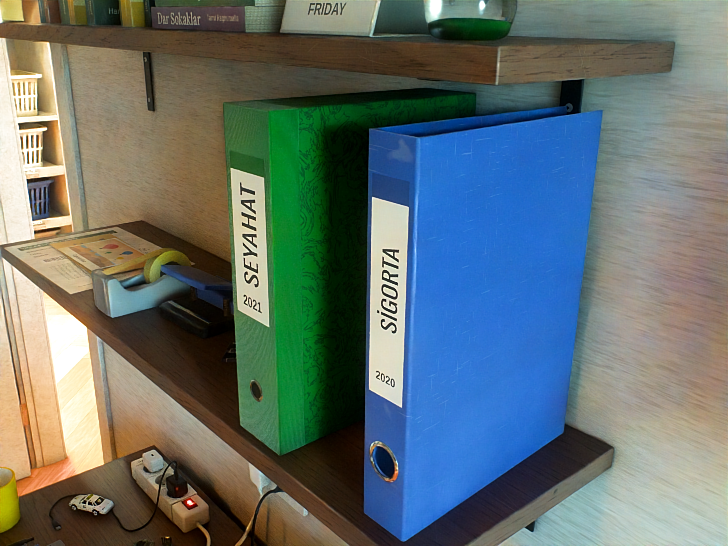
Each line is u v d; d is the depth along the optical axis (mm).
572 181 609
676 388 640
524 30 680
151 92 1291
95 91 1503
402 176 479
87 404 3249
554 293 636
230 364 855
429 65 483
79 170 1662
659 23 582
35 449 2760
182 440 1550
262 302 639
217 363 857
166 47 759
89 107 1547
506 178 540
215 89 1133
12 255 1234
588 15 628
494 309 574
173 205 1337
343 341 692
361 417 738
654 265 631
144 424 1710
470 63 456
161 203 1375
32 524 1361
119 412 1832
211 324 925
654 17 584
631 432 685
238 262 657
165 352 883
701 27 558
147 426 1697
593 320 691
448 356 546
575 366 719
